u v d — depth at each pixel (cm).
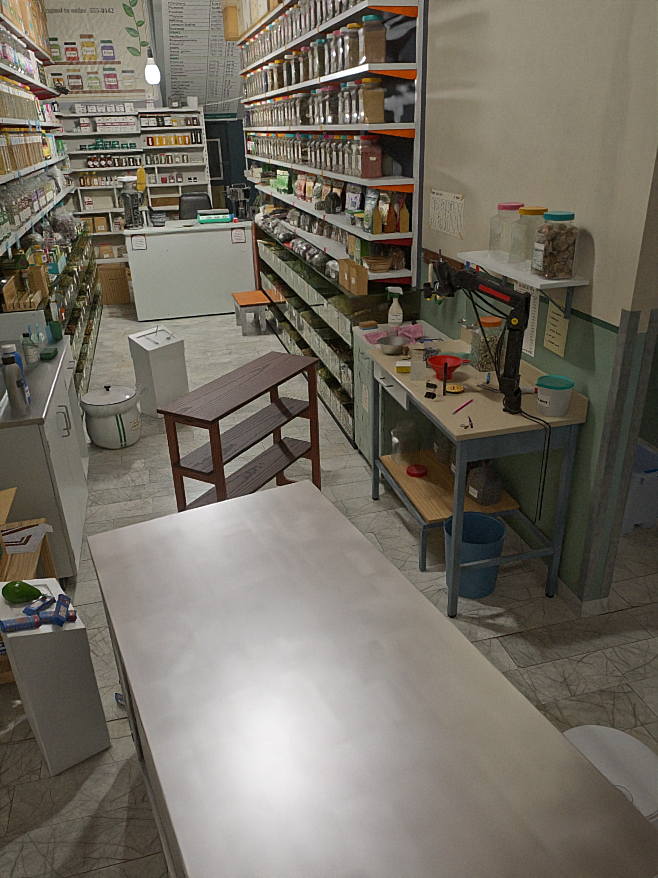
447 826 109.4
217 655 146.4
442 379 295.3
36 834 200.5
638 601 288.4
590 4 222.8
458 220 338.3
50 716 209.6
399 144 400.9
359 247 413.6
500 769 118.7
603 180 228.3
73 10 782.6
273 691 136.6
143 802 209.2
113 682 254.9
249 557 179.4
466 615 283.4
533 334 284.4
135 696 136.5
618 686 245.8
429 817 110.9
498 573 309.0
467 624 278.4
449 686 136.5
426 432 373.3
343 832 109.0
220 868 104.3
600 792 114.1
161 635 152.8
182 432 463.2
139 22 805.0
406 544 332.4
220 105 928.2
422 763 120.3
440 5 326.1
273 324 673.9
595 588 274.7
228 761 121.9
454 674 139.4
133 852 194.6
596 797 113.3
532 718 128.6
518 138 275.5
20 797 211.8
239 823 110.9
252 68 678.5
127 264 913.4
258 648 148.0
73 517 312.7
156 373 473.4
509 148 283.2
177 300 730.6
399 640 149.0
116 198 851.1
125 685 198.9
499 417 256.9
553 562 284.2
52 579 228.2
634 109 209.8
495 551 282.9
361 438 407.1
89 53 804.1
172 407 291.4
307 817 111.6
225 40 722.8
